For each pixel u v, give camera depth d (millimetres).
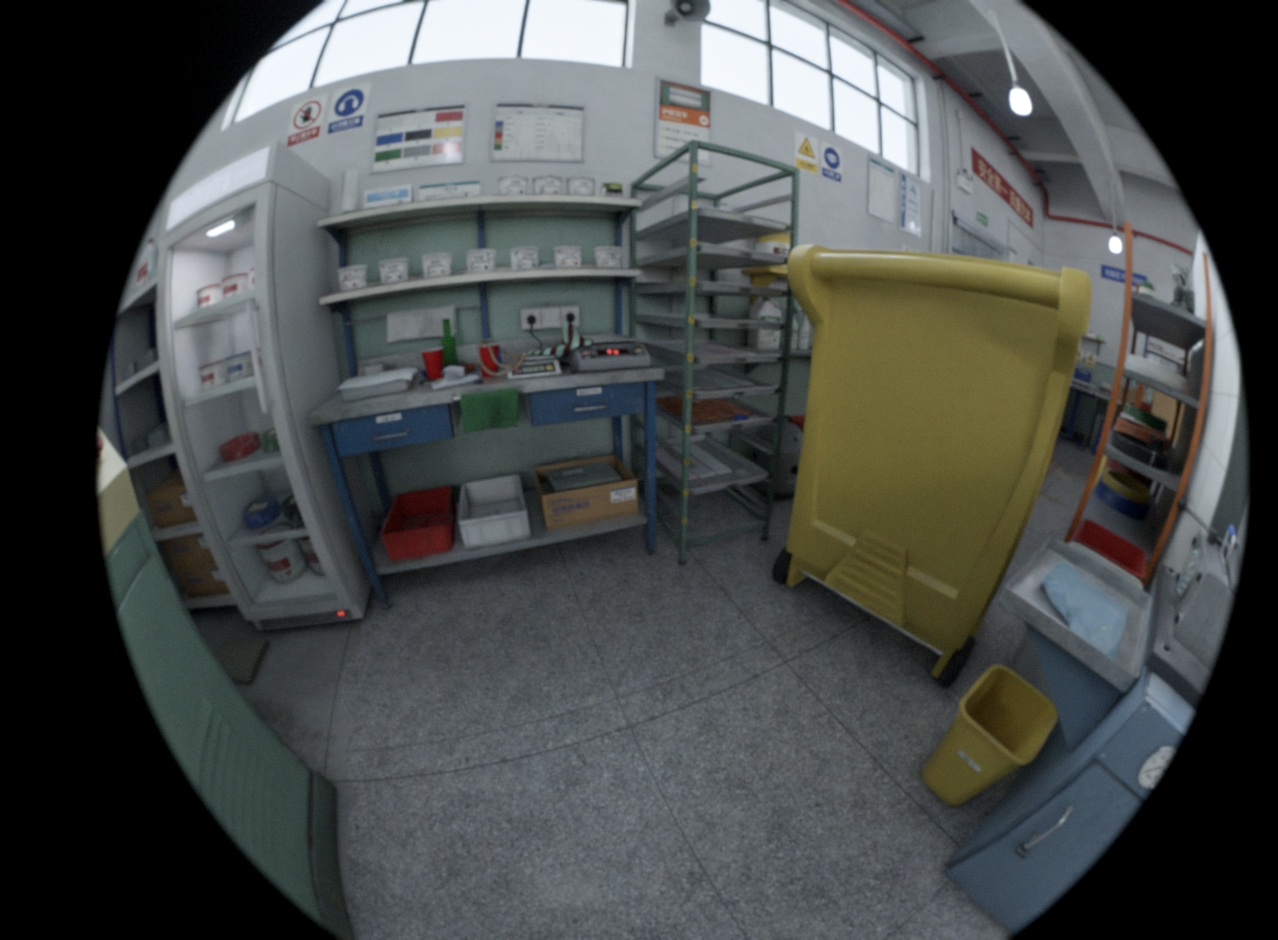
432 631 1275
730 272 2009
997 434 811
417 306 1431
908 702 1027
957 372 864
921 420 983
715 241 1779
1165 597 317
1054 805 292
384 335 1407
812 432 1282
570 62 1232
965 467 903
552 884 565
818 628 1379
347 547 1241
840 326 1114
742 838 700
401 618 1307
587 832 706
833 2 1436
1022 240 3349
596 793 810
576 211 1551
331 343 1246
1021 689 678
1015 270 598
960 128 2288
